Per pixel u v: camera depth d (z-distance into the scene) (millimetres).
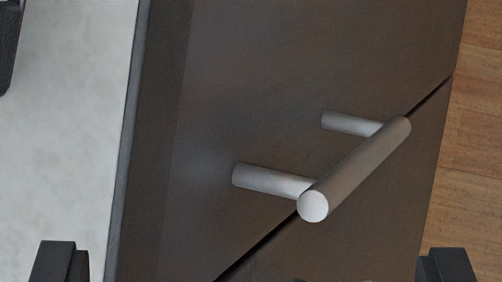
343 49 498
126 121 258
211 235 360
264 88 384
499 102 1080
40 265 158
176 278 334
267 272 448
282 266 472
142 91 259
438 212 1118
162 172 284
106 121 260
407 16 659
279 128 416
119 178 261
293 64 416
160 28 261
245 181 366
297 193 361
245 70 357
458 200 1110
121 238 265
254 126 382
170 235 320
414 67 734
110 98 259
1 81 261
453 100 1094
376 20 563
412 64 722
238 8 336
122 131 259
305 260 518
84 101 261
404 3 638
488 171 1096
